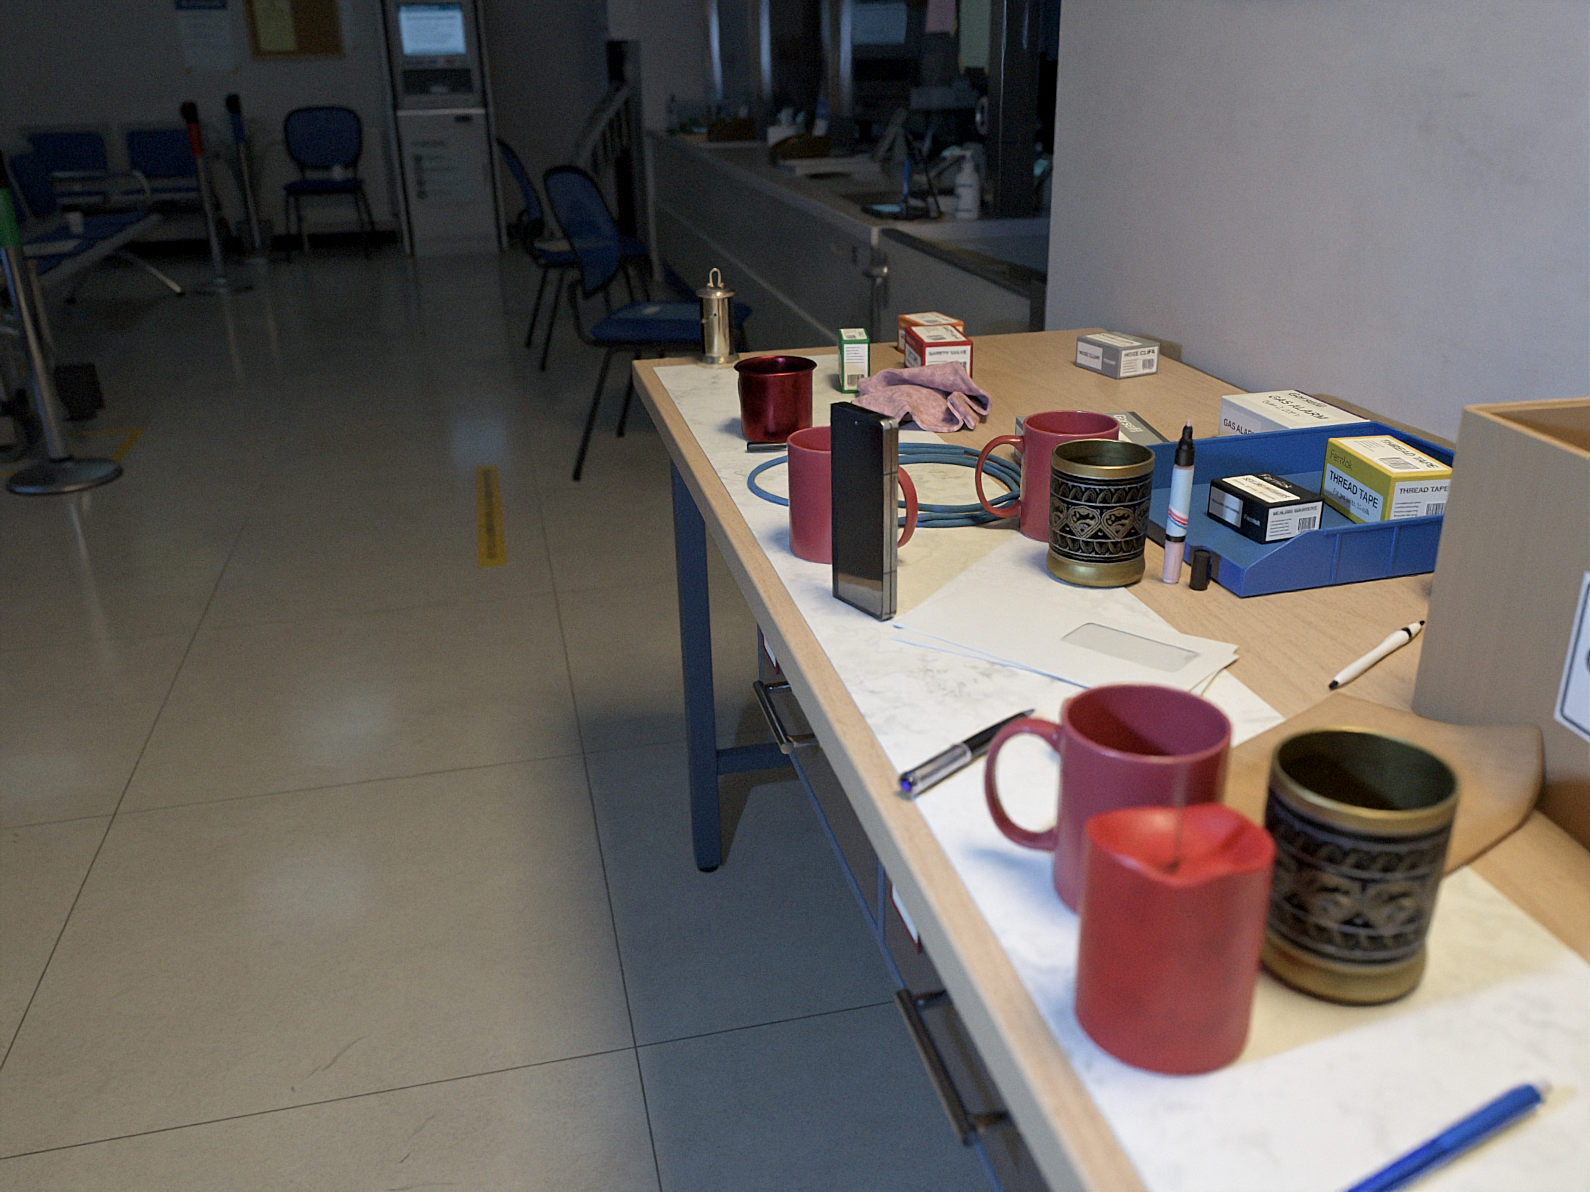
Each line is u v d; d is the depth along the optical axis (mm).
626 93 7027
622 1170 1549
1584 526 693
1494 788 752
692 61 6940
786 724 1173
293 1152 1584
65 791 2371
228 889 2084
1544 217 1169
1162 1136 530
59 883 2108
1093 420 1170
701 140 5978
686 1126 1610
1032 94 3152
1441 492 1112
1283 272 1559
